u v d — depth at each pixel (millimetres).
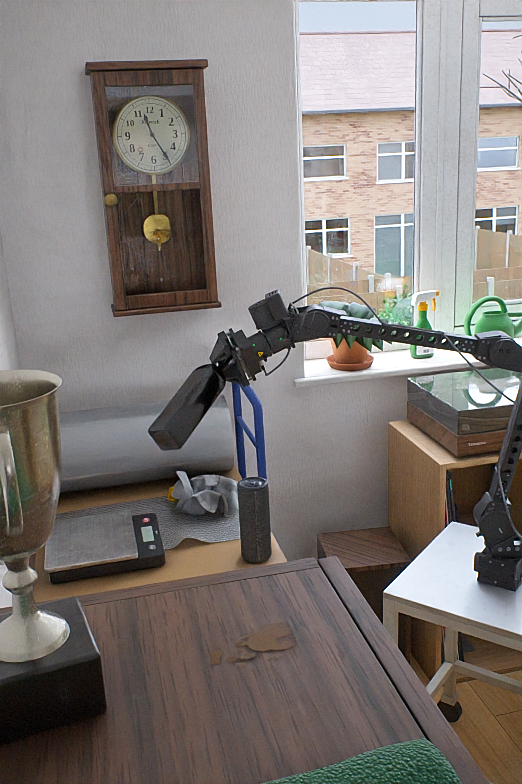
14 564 481
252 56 2164
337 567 661
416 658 2496
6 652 482
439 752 433
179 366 2366
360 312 2323
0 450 412
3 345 1886
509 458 1727
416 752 434
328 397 2510
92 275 2230
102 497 2053
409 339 1618
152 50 2101
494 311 2686
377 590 2303
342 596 618
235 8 2119
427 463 2237
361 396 2536
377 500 2661
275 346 1612
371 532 2466
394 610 1756
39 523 462
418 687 510
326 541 2424
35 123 2084
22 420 432
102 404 2344
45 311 2228
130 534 1737
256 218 2294
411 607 1727
